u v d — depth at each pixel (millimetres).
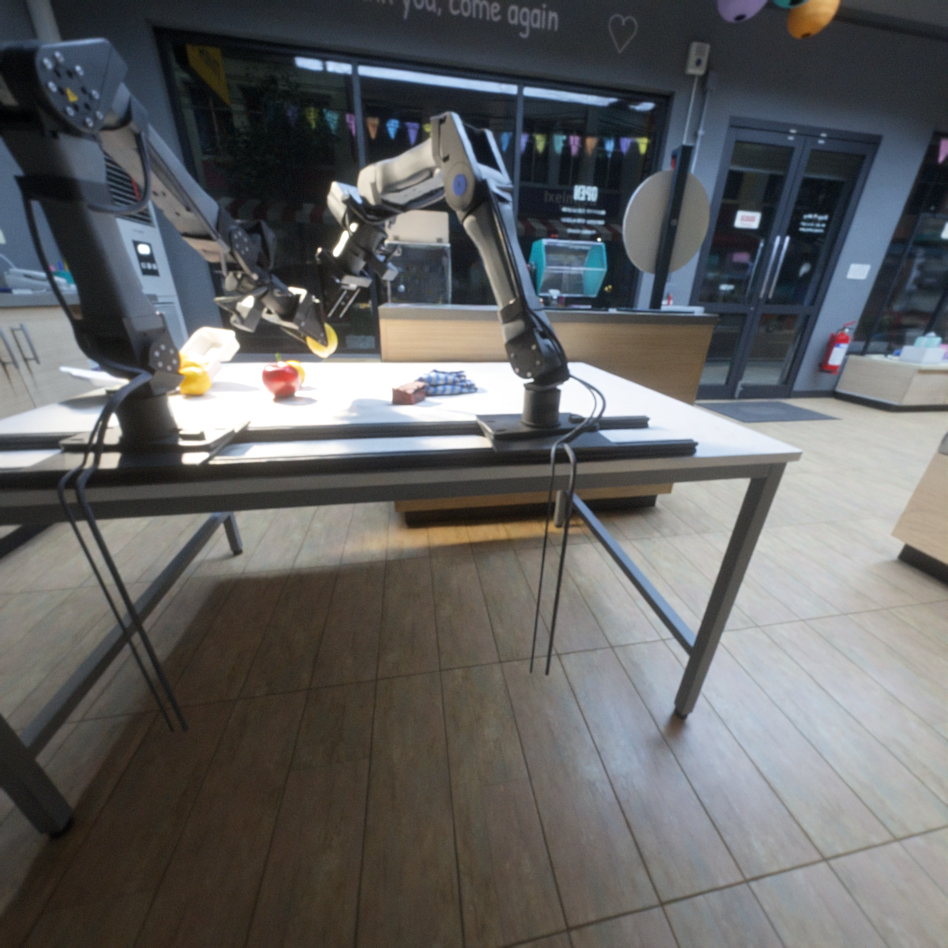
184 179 537
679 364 1601
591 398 960
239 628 1172
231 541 1464
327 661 1076
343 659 1083
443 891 668
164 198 536
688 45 2816
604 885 681
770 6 2797
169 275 2734
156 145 494
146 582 1342
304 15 2410
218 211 596
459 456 555
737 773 849
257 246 677
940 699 1023
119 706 945
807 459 2589
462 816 765
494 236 565
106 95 417
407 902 655
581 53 2726
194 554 1181
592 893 671
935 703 1012
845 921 649
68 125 391
